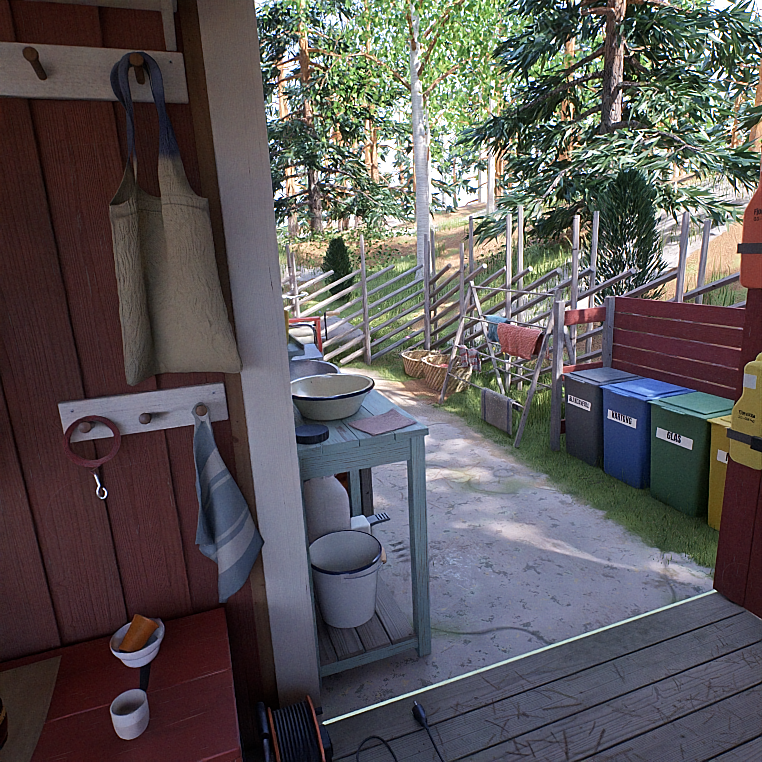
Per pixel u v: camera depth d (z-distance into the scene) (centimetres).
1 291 106.7
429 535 250.2
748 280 166.0
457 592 208.6
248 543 125.7
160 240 114.3
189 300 118.8
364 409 179.4
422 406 448.2
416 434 157.7
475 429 387.2
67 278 110.0
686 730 146.2
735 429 176.0
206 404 122.2
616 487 287.8
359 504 240.5
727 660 169.1
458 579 216.6
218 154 111.8
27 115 101.1
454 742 146.2
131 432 118.0
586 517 258.9
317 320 307.7
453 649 179.6
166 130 110.3
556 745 143.8
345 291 595.3
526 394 466.4
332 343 653.5
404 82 1082.1
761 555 181.3
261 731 119.5
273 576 137.0
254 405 125.8
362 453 155.1
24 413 112.7
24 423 113.1
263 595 139.6
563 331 322.1
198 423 119.4
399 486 302.5
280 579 137.8
